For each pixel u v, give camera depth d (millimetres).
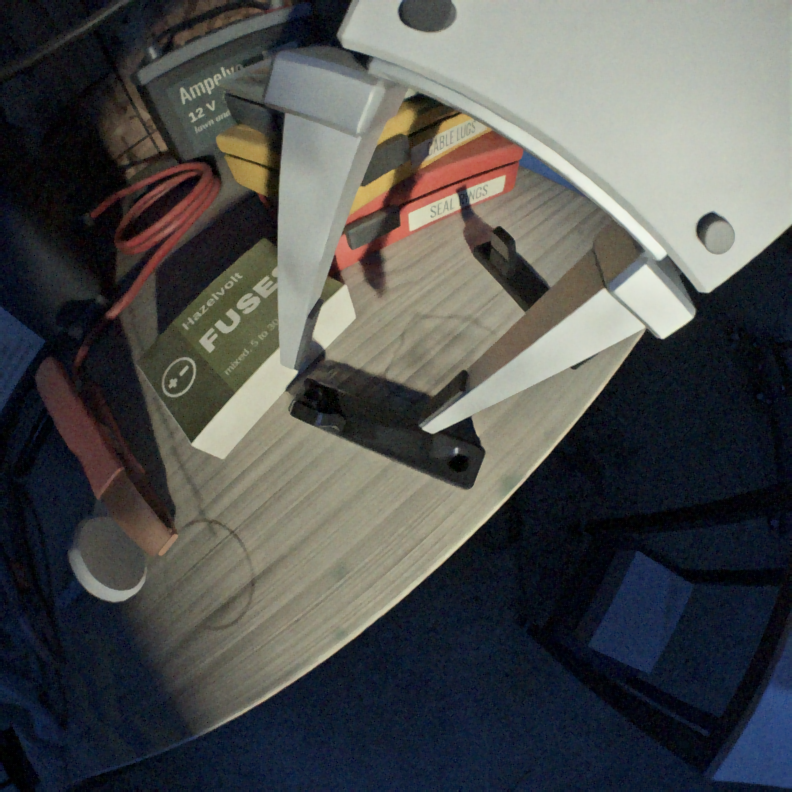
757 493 304
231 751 754
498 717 786
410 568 144
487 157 184
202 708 119
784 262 1378
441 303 192
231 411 152
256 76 232
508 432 162
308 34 216
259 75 233
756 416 1030
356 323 191
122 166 311
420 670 874
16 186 92
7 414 174
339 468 162
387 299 196
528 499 1040
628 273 54
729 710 131
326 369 182
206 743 761
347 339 188
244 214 243
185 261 230
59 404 142
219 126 258
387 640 918
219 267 222
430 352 181
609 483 1028
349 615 137
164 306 214
